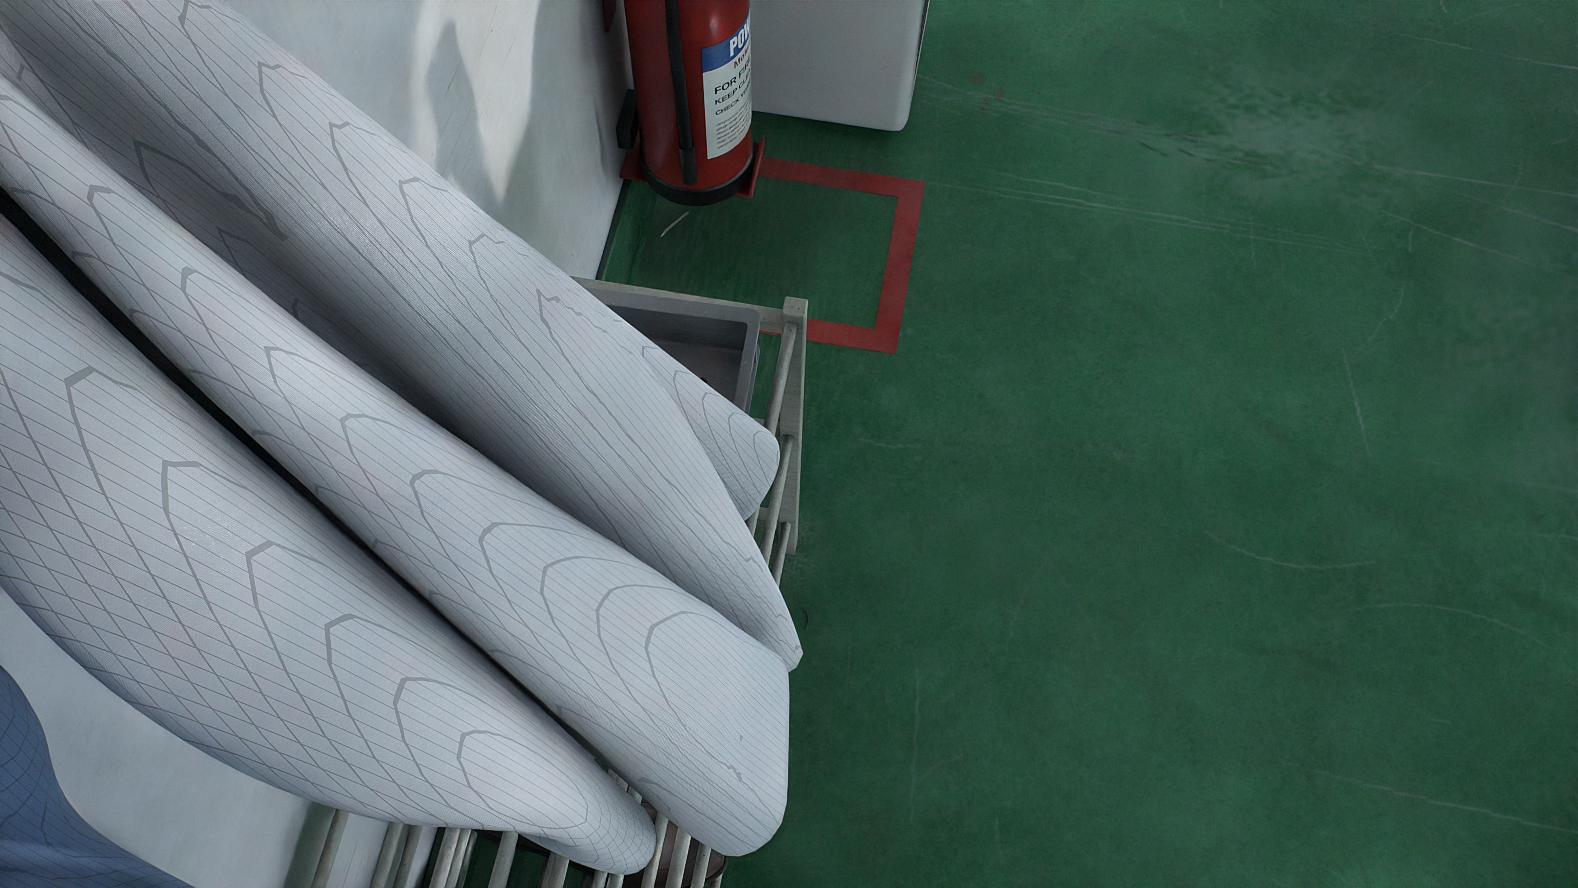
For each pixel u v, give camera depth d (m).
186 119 0.512
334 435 0.569
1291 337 2.083
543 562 0.690
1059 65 2.303
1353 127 2.255
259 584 0.546
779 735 0.949
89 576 0.495
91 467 0.485
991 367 2.054
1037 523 1.947
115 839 0.895
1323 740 1.819
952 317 2.091
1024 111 2.261
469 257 0.623
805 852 1.749
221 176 0.539
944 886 1.733
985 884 1.735
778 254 2.135
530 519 0.690
